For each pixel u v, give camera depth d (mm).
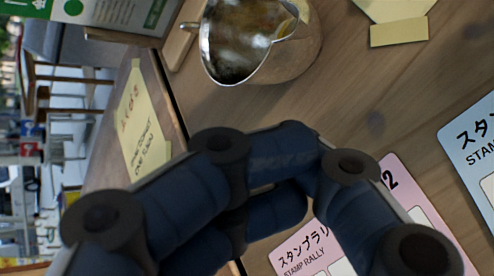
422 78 175
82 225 55
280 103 264
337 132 223
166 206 63
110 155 618
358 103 210
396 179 188
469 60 154
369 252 69
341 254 218
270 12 247
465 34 154
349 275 212
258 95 284
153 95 453
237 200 81
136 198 61
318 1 232
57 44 1836
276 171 82
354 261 73
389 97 192
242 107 301
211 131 83
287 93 258
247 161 78
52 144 5112
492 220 144
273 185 103
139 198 61
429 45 171
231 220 88
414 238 65
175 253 77
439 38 166
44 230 2850
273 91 270
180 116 412
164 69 427
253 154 79
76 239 52
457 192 160
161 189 64
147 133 468
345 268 215
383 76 195
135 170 508
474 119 152
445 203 165
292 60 198
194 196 67
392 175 190
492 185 144
